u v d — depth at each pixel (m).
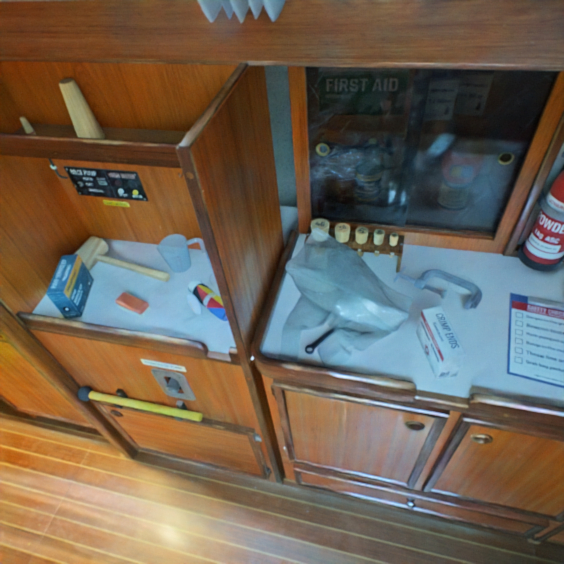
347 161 1.370
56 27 0.694
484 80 0.908
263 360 0.887
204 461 1.563
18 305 1.048
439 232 1.085
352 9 0.562
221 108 0.619
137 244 1.242
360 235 1.022
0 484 1.676
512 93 1.021
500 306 0.971
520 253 1.024
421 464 1.085
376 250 1.024
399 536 1.454
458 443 0.946
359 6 0.556
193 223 1.128
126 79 0.859
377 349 0.920
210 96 0.843
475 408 0.816
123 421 1.432
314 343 0.934
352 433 1.059
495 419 0.854
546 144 0.847
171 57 0.722
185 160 0.553
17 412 1.881
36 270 1.090
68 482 1.661
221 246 0.687
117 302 1.058
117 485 1.639
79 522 1.561
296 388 0.934
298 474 1.389
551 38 0.557
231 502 1.567
